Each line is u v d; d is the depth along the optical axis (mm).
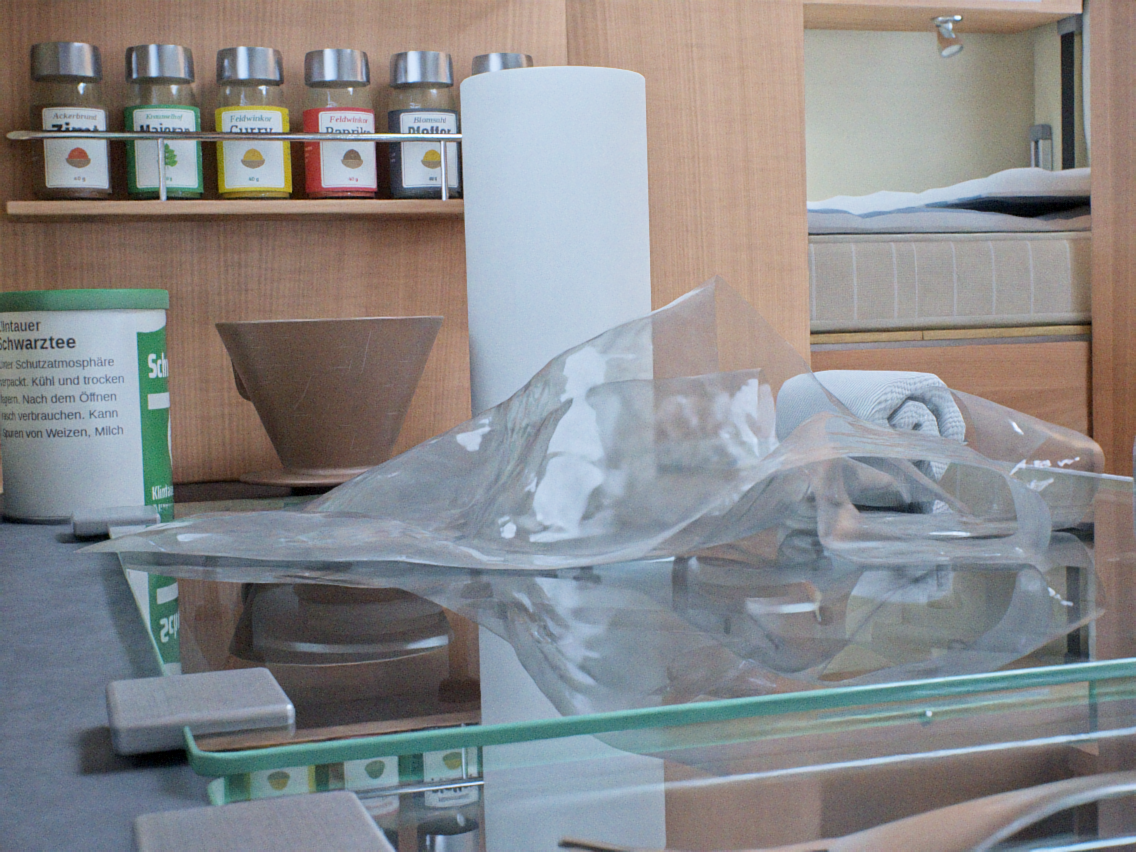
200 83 1008
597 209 890
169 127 955
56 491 818
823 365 2001
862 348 2049
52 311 813
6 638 508
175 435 1014
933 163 3681
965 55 3692
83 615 546
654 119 1136
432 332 890
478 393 920
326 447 875
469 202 917
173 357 1011
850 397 784
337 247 1039
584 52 1118
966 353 2060
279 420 876
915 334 2071
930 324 2096
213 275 1016
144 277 1004
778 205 1167
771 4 1158
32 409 819
